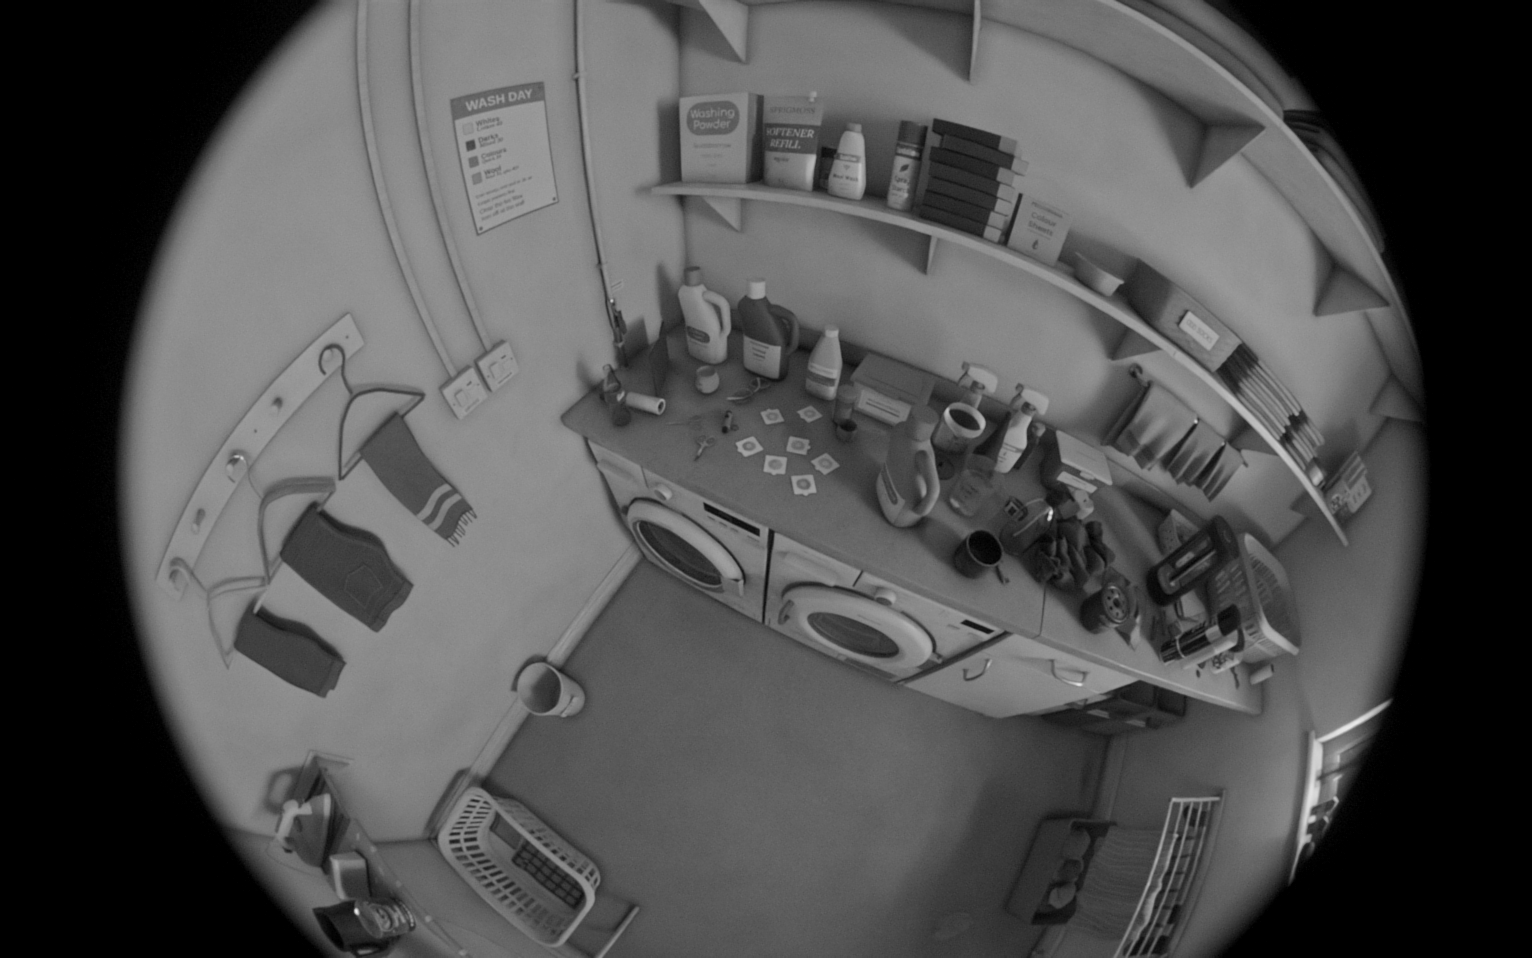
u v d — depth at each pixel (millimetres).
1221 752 368
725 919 680
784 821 975
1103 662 553
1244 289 303
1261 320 300
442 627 700
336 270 248
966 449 918
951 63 398
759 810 1001
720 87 629
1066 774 972
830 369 922
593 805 936
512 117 378
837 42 451
